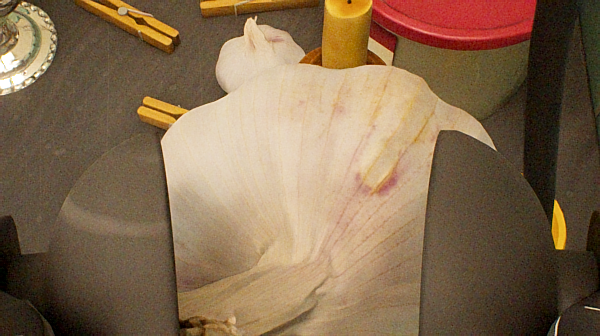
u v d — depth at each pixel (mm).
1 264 82
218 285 93
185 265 116
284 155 109
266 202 109
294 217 108
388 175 110
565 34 145
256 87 118
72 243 80
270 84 117
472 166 81
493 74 400
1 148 453
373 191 110
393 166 111
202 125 120
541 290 78
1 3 409
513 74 413
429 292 74
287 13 490
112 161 85
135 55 479
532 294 77
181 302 86
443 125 118
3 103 466
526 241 79
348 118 113
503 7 368
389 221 110
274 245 110
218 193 113
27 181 444
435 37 361
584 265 85
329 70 123
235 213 111
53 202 438
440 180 79
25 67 472
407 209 111
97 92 468
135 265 75
